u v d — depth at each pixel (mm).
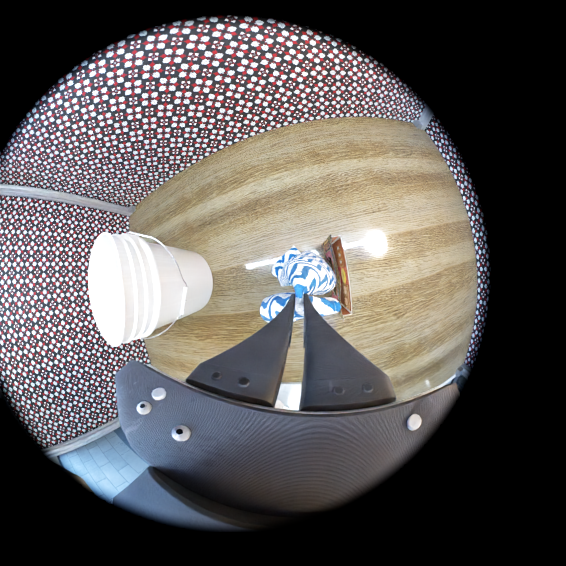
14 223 180
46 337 311
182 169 645
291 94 260
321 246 422
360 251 365
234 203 542
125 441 925
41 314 316
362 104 193
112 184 564
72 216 504
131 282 275
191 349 652
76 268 529
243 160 518
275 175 470
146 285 304
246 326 535
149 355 817
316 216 422
